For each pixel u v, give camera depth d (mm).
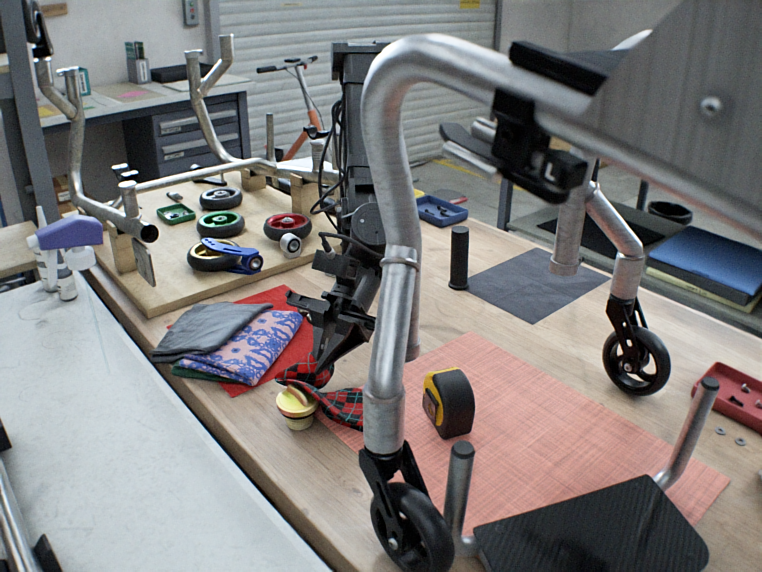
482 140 362
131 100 2633
